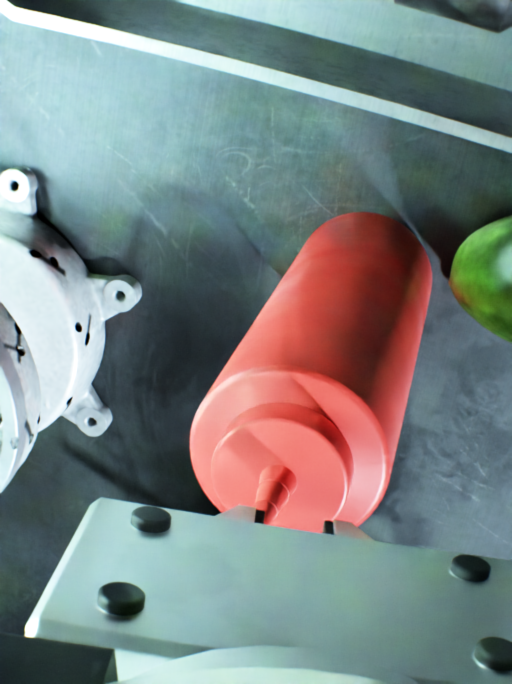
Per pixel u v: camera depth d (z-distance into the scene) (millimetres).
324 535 153
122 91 398
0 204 424
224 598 129
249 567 138
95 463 475
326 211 399
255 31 366
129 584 125
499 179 377
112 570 131
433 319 407
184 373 444
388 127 379
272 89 384
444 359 413
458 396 418
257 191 402
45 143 415
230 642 118
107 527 144
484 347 406
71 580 127
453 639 126
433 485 438
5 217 417
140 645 116
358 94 328
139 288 430
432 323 408
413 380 420
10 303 413
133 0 374
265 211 405
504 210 382
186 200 411
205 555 140
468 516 440
